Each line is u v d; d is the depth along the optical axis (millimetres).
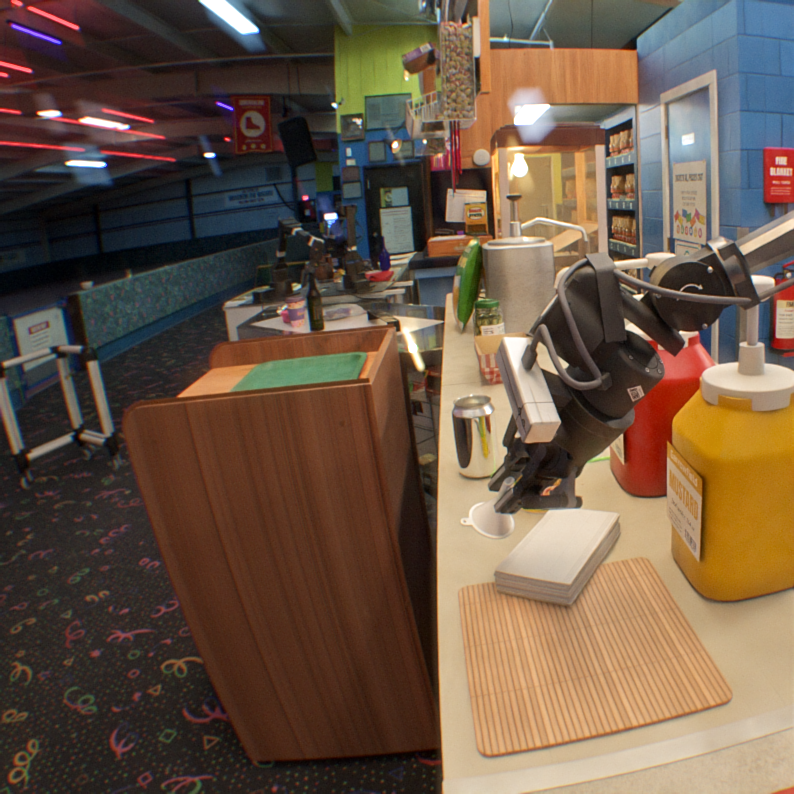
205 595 1157
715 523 578
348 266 3034
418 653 1326
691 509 608
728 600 599
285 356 1585
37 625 1704
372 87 8307
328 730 1326
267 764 1341
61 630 1709
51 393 4775
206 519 1118
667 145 4030
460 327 1862
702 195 3561
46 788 1061
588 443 513
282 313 2372
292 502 1160
